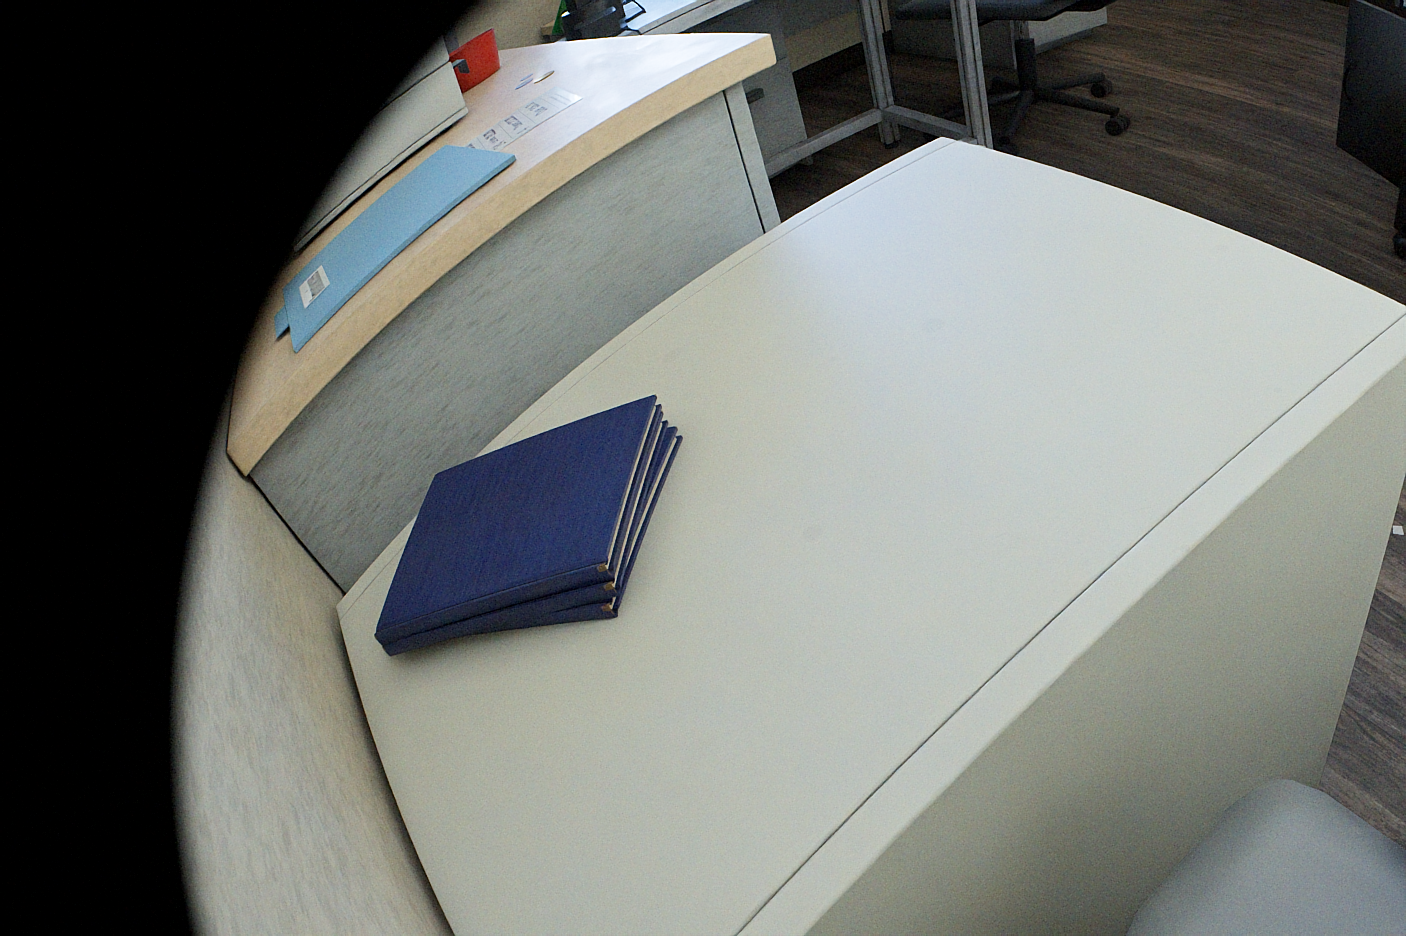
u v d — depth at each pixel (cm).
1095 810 51.8
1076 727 43.2
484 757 36.6
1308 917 38.9
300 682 31.7
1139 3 268.9
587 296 55.3
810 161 201.3
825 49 228.9
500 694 38.4
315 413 38.2
